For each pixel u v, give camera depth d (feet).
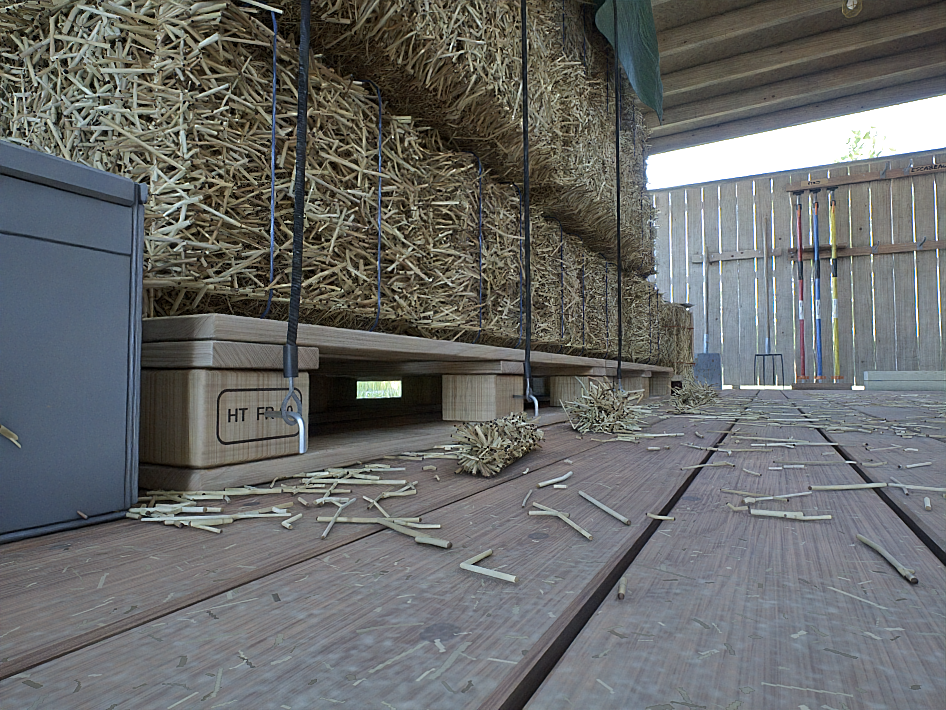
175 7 1.772
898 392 12.751
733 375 17.559
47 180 1.111
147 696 0.544
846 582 0.850
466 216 3.098
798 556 0.975
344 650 0.636
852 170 16.389
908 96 16.006
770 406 5.975
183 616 0.727
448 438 2.583
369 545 1.038
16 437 1.064
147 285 1.717
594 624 0.705
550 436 3.010
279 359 1.655
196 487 1.461
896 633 0.680
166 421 1.522
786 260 17.042
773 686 0.563
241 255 1.977
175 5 1.776
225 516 1.192
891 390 14.822
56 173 1.122
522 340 4.175
